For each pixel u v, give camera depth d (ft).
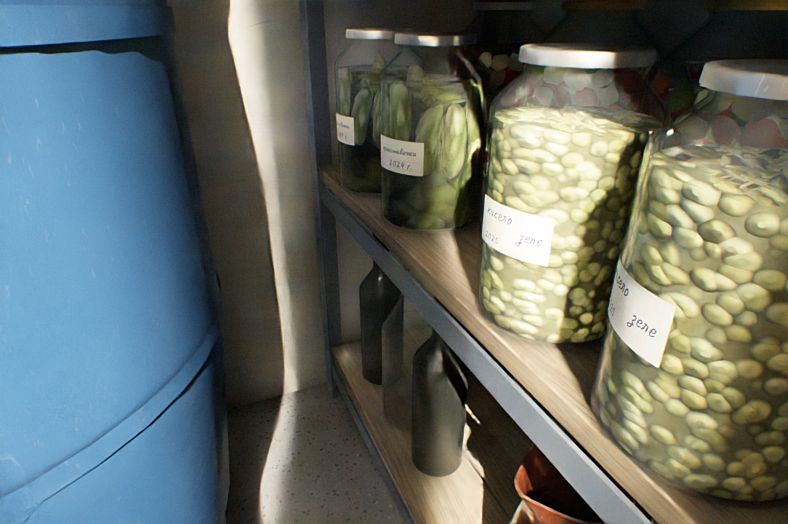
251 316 2.980
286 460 2.822
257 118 2.537
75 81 0.928
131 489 1.241
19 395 0.952
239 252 2.789
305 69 2.458
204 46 2.316
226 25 2.317
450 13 2.704
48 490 1.036
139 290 1.148
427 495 2.239
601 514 1.003
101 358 1.080
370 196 2.258
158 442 1.286
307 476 2.725
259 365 3.143
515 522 1.668
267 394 3.257
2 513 0.981
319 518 2.500
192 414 1.423
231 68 2.398
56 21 0.869
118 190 1.055
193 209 1.394
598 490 0.998
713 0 1.329
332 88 2.622
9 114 0.834
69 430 1.050
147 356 1.201
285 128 2.611
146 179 1.137
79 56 0.929
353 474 2.736
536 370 1.168
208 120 2.451
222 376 1.698
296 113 2.602
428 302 1.609
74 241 0.976
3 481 0.973
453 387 2.877
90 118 0.968
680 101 1.342
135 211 1.106
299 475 2.731
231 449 2.892
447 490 2.262
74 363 1.026
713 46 1.782
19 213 0.878
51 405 1.006
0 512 0.977
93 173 0.991
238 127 2.519
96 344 1.063
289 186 2.747
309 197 2.818
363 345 3.240
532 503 1.457
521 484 1.548
